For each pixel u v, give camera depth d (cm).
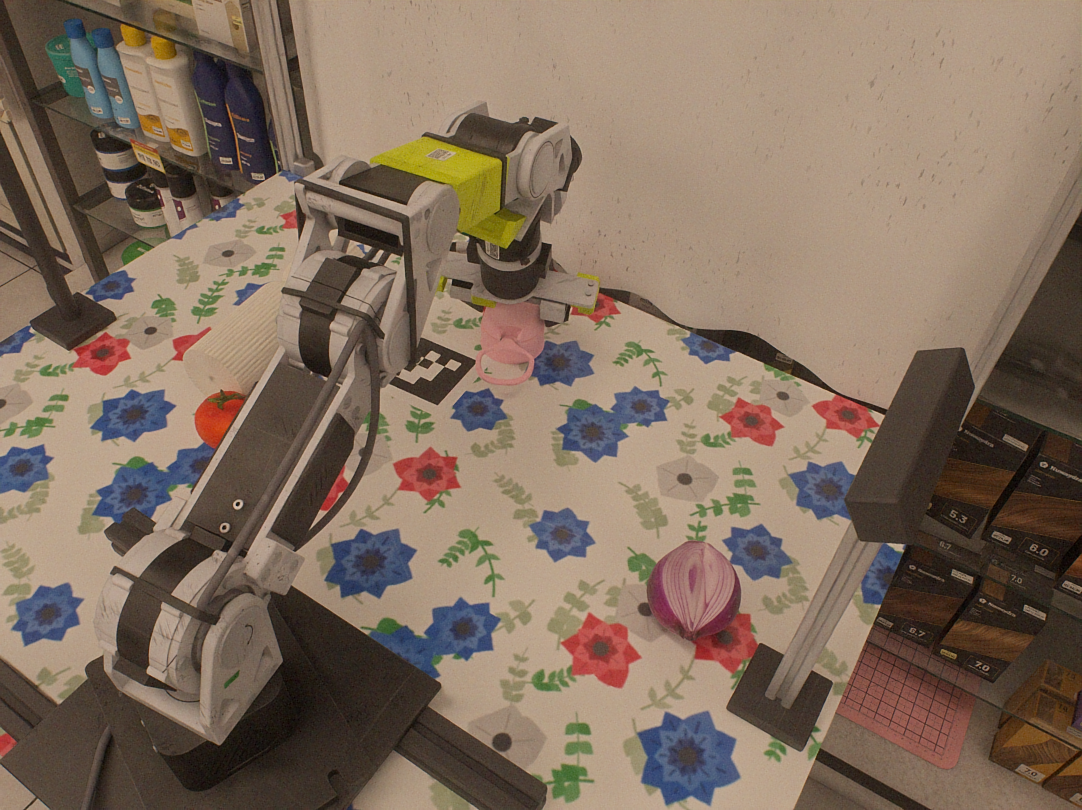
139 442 79.0
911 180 71.0
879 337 81.1
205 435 75.4
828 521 76.1
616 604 69.6
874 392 85.4
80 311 89.2
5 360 85.6
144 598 45.5
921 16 64.3
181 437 79.7
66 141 199.3
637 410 84.5
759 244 84.8
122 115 161.0
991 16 60.7
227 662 47.3
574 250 95.9
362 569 70.8
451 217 54.2
